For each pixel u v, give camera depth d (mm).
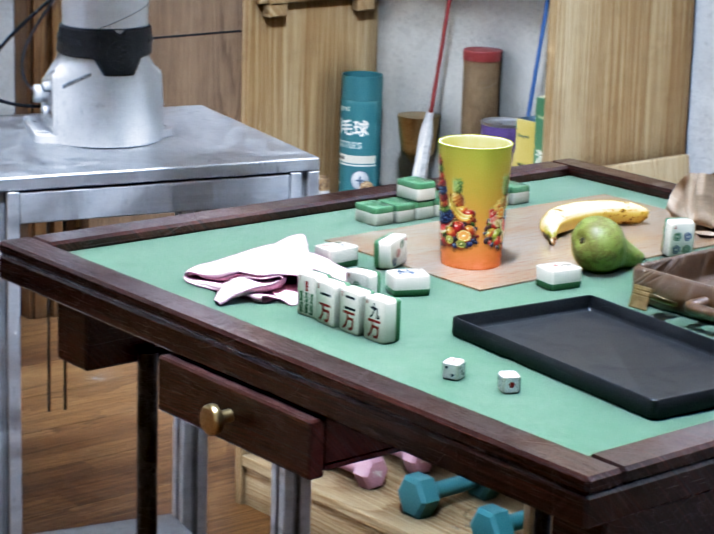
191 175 2442
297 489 2609
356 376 1729
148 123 2561
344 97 3554
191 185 2447
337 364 1761
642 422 1672
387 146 3665
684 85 3088
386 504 3417
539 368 1795
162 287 2041
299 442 1761
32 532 3495
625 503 1535
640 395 1684
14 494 2427
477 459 1596
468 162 2108
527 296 2051
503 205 2139
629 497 1536
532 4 3332
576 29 2913
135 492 3697
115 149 2523
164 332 1927
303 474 1762
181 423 2911
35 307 4777
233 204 2477
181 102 4887
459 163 2112
